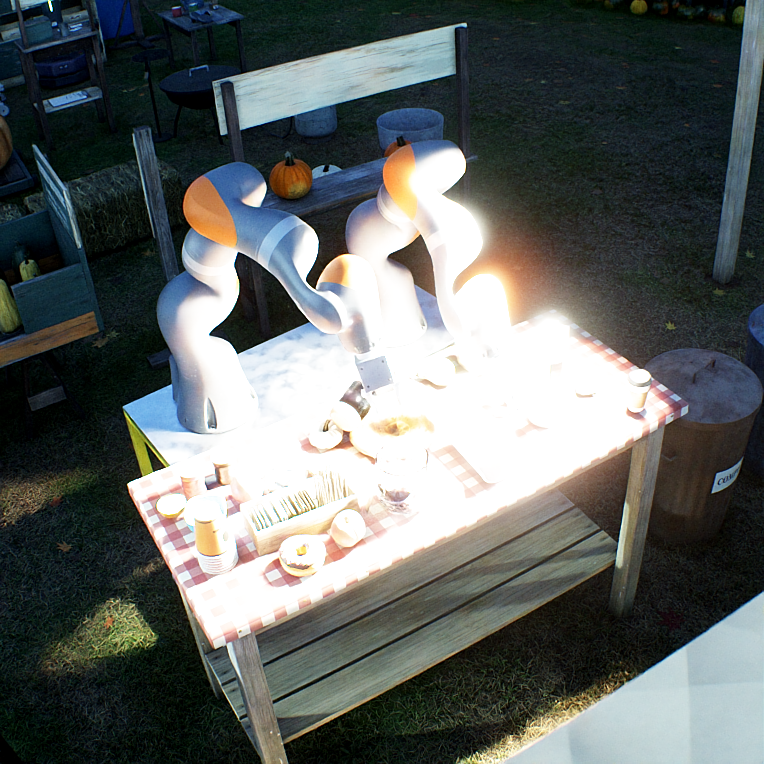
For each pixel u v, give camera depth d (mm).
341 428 2381
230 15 7600
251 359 2850
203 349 2441
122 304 4828
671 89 6964
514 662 2837
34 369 4383
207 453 2401
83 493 3627
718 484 2981
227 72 6505
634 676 2738
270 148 6450
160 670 2902
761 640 392
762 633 397
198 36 9185
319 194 4301
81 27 6657
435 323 2939
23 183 6116
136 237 5375
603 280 4675
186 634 3011
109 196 5164
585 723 377
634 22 8637
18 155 6665
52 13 7863
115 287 4990
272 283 4884
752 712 344
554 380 2292
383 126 5486
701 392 2870
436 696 2762
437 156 2275
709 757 327
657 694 380
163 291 2395
